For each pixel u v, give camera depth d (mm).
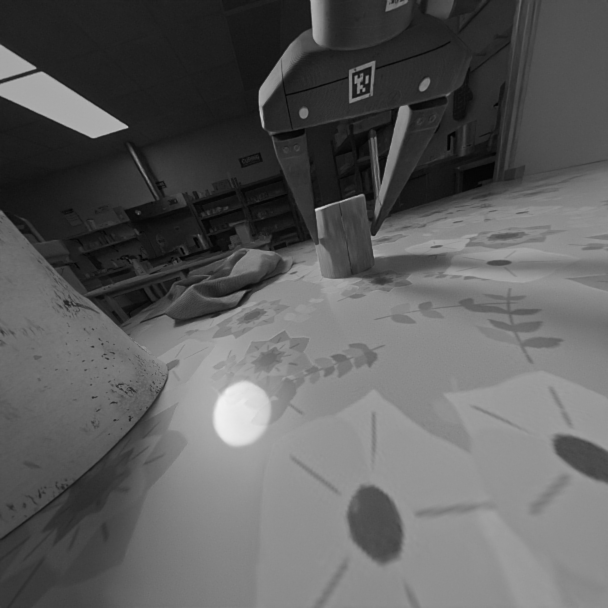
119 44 1826
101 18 1606
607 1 462
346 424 91
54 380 104
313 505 69
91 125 2662
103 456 113
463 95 1478
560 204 295
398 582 51
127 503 86
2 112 2126
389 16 86
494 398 83
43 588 69
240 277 326
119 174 3612
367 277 247
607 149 523
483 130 1482
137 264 1970
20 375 96
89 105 2350
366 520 62
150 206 3480
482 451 69
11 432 91
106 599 62
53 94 2088
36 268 115
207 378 151
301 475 78
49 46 1684
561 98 571
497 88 1328
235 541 66
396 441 79
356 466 75
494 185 694
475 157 1373
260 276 348
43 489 95
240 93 2941
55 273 129
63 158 3178
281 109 118
